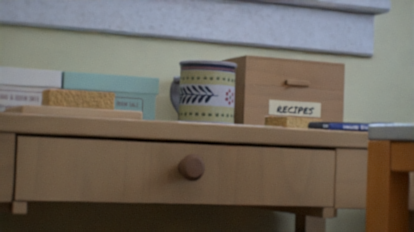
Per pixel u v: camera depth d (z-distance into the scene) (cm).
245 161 117.5
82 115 113.8
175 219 156.0
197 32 156.8
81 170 109.6
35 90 131.6
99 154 110.5
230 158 116.7
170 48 156.6
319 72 149.3
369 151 96.9
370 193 96.4
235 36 159.4
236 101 147.1
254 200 117.8
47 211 148.1
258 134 118.0
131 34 152.9
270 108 145.9
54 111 112.5
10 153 106.8
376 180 95.8
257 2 161.3
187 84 136.2
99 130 110.4
